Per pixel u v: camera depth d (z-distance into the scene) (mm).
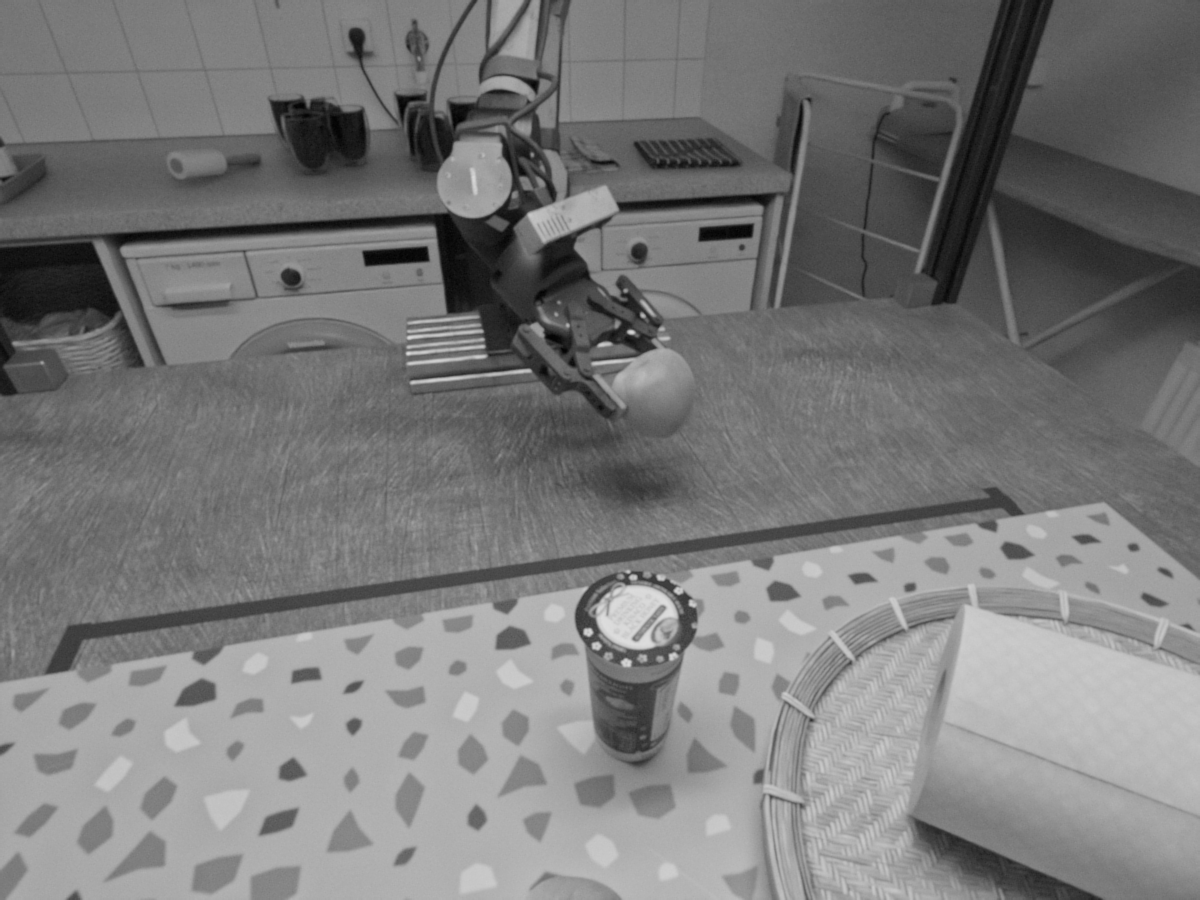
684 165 1601
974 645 373
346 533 616
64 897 381
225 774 438
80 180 1473
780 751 422
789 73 1909
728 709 478
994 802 349
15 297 1765
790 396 807
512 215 565
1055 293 2023
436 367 788
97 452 708
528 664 506
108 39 1641
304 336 1497
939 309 1001
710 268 1670
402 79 1821
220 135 1801
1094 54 1814
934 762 359
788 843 380
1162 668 366
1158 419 1671
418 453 712
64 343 1475
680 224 1586
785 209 2280
